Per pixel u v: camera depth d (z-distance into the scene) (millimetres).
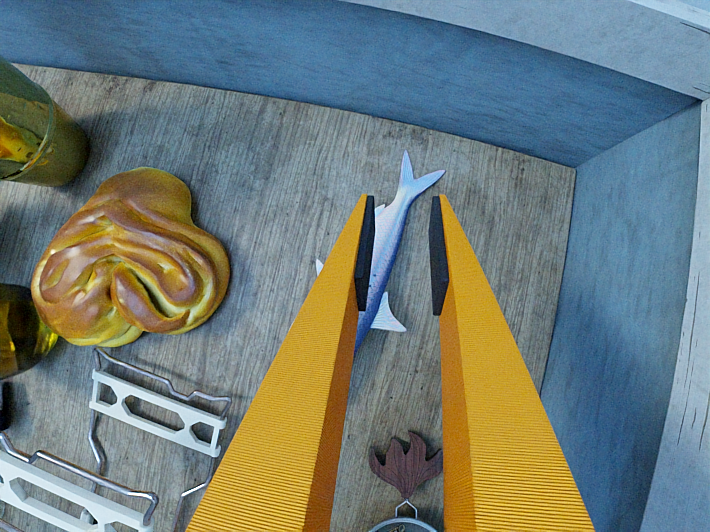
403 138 245
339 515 227
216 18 177
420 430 231
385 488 228
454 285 58
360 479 228
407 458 220
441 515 226
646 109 167
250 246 239
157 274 196
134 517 132
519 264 239
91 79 249
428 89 206
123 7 177
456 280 59
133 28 195
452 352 55
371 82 213
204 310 212
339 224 240
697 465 113
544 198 242
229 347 235
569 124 201
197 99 247
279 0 157
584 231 227
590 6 116
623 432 157
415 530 222
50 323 192
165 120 246
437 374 233
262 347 235
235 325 236
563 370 218
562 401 211
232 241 240
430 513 227
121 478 228
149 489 227
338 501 227
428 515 227
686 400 125
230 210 241
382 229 224
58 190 243
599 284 201
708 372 119
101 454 229
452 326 57
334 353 50
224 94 247
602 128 195
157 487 228
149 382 233
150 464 229
